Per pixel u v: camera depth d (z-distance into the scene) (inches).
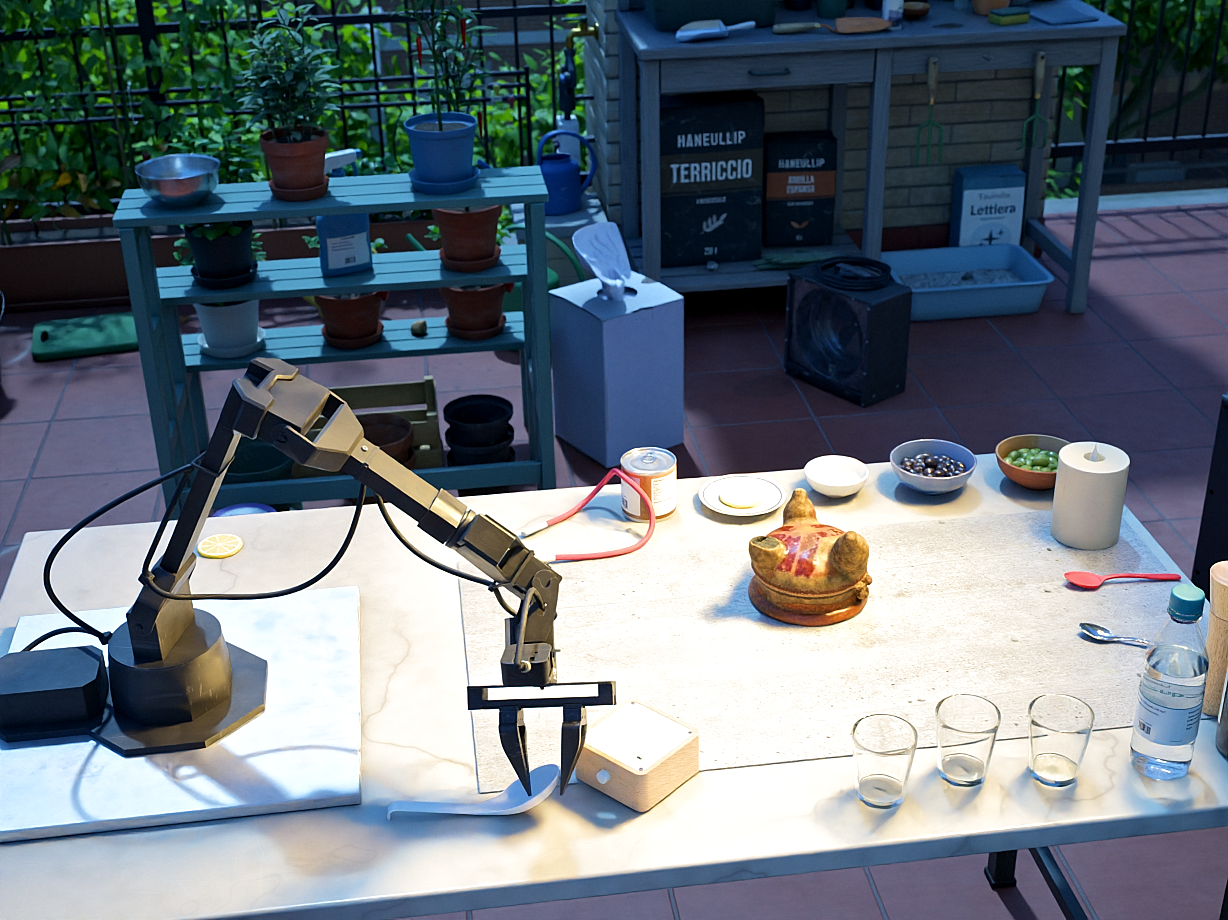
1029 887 104.10
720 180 181.75
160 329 137.84
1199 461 155.64
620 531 85.76
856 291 164.54
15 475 157.22
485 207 143.49
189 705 69.54
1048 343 181.31
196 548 84.93
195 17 182.56
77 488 154.63
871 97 174.42
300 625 77.14
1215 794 65.94
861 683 73.06
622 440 155.74
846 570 76.68
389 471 64.62
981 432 161.93
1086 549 83.04
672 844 63.81
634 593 80.13
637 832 64.48
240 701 71.17
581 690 72.95
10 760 68.31
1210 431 161.25
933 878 104.99
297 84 128.57
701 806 65.82
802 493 79.81
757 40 169.21
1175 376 172.96
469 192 132.08
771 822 64.88
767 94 191.05
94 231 198.77
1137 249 207.44
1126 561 82.03
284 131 130.71
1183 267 201.50
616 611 78.70
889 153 196.53
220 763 67.88
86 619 77.93
